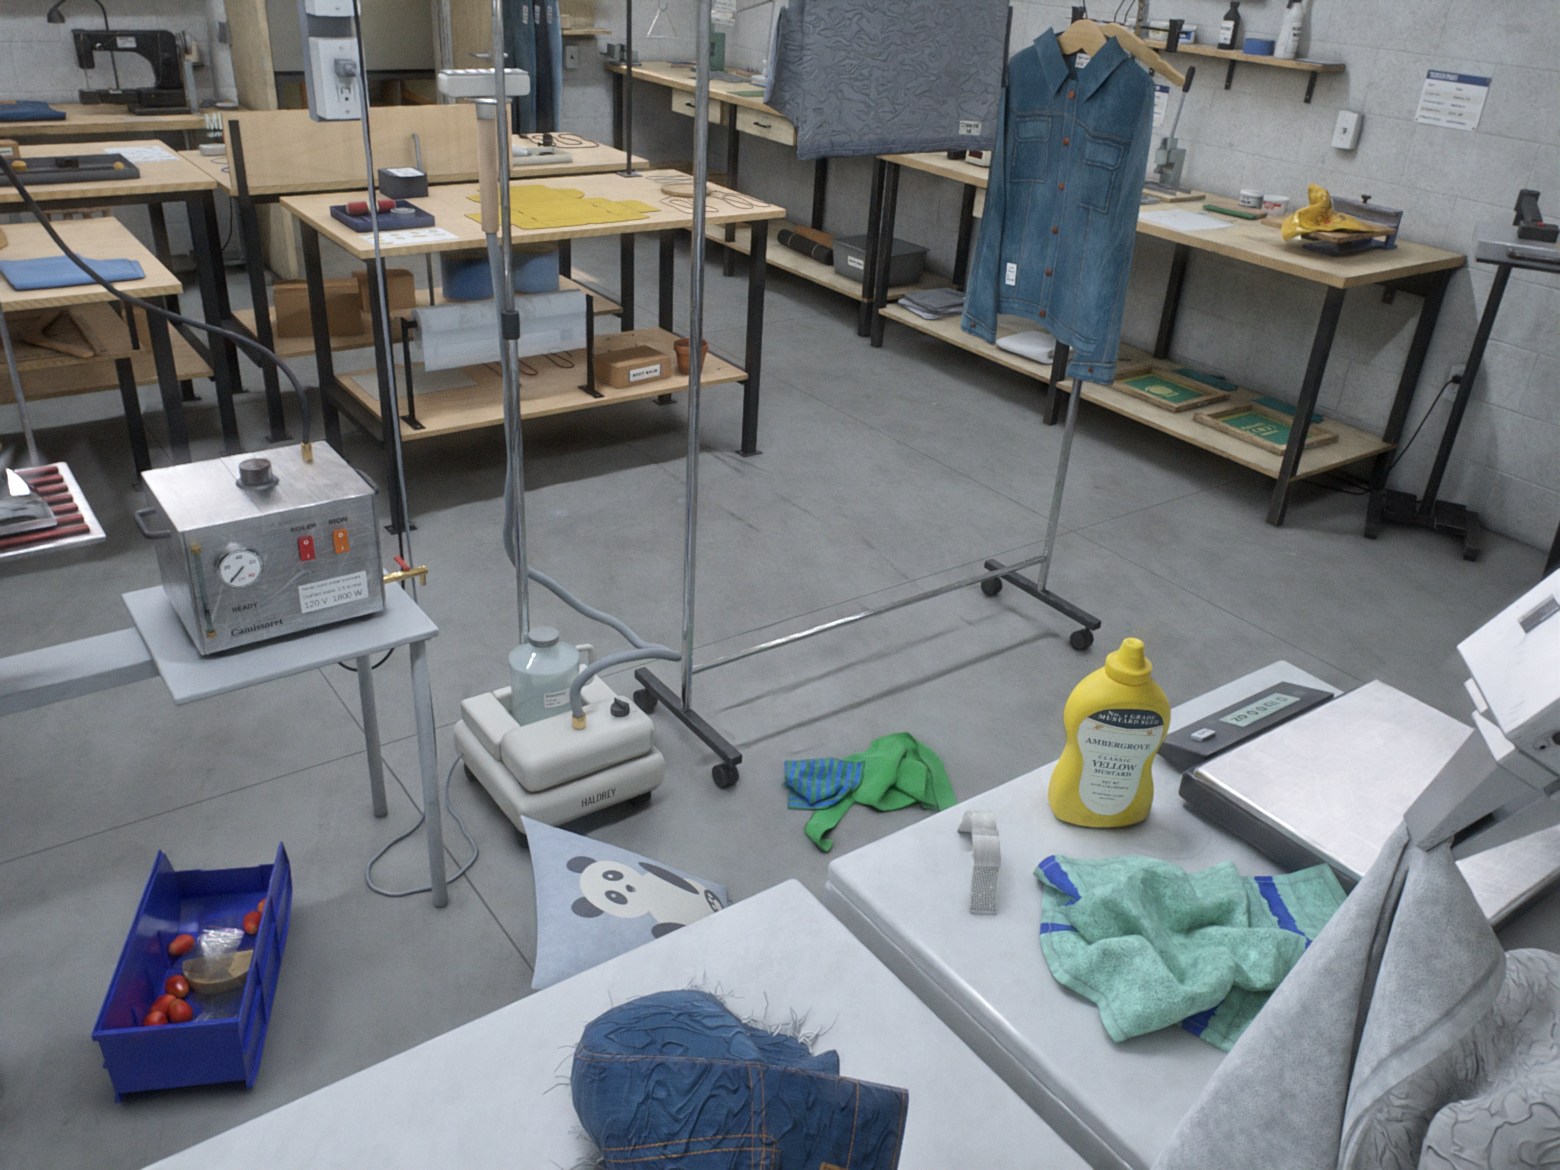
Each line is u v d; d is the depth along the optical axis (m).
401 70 7.756
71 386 3.894
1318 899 1.118
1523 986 0.834
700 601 3.547
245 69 5.754
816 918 1.072
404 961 2.305
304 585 2.048
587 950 2.038
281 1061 2.096
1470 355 4.000
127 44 5.393
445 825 2.643
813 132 2.397
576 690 2.533
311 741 2.872
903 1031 0.969
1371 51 4.244
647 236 7.291
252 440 4.363
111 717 2.908
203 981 2.191
